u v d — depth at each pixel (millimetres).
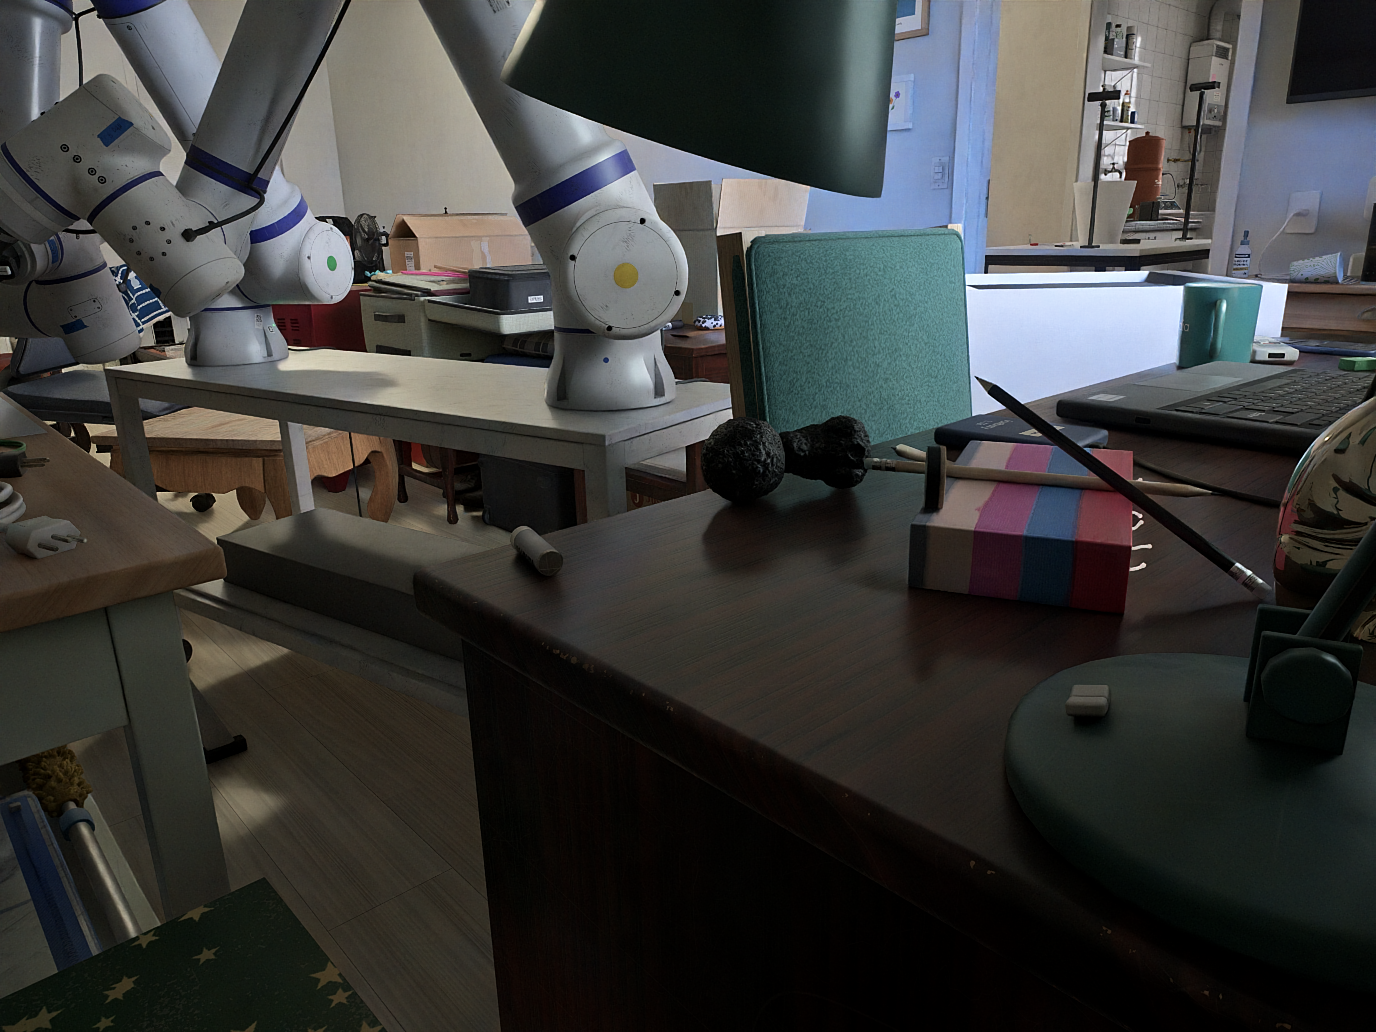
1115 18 6000
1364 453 387
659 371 1380
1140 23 6232
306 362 1927
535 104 1085
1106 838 253
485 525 3081
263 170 1216
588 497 1239
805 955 351
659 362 1386
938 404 1146
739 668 391
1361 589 258
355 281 7265
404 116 6683
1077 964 249
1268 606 286
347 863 1446
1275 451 723
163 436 2564
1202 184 7148
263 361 1935
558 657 417
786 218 2632
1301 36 2679
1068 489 514
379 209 7263
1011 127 5192
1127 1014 241
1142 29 6267
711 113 258
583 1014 499
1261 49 2836
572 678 411
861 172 286
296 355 2042
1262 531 543
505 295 2684
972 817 290
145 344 5977
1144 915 248
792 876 347
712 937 394
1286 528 413
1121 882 247
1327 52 2643
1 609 575
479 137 6038
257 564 1912
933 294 1121
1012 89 5143
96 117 1024
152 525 707
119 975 563
